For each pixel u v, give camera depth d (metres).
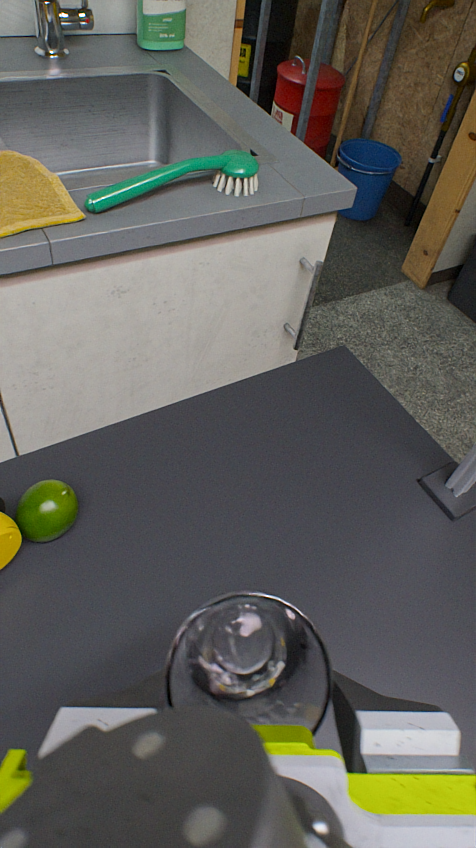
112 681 0.480
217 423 0.681
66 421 0.825
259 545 0.582
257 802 0.085
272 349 0.956
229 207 0.671
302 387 0.740
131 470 0.621
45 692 0.467
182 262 0.715
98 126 0.930
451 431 1.722
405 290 2.180
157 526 0.580
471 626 0.555
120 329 0.746
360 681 0.507
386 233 2.442
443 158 2.291
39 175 0.654
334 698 0.264
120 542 0.563
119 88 0.903
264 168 0.748
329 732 0.476
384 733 0.211
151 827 0.089
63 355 0.729
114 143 0.965
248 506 0.611
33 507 0.514
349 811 0.179
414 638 0.540
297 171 0.755
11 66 0.855
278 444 0.672
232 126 0.817
